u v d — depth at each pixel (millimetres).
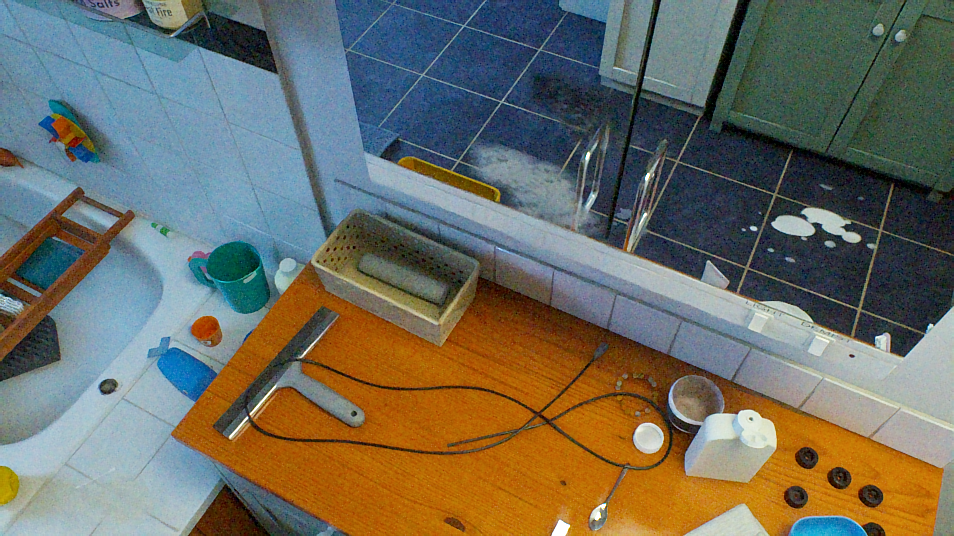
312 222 1348
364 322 1172
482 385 1106
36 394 1864
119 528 1298
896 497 1000
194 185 1467
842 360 727
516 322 1168
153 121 1344
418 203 1156
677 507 997
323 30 957
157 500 1325
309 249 1438
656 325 1084
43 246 1673
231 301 1511
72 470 1360
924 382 920
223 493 1392
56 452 1382
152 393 1449
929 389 925
